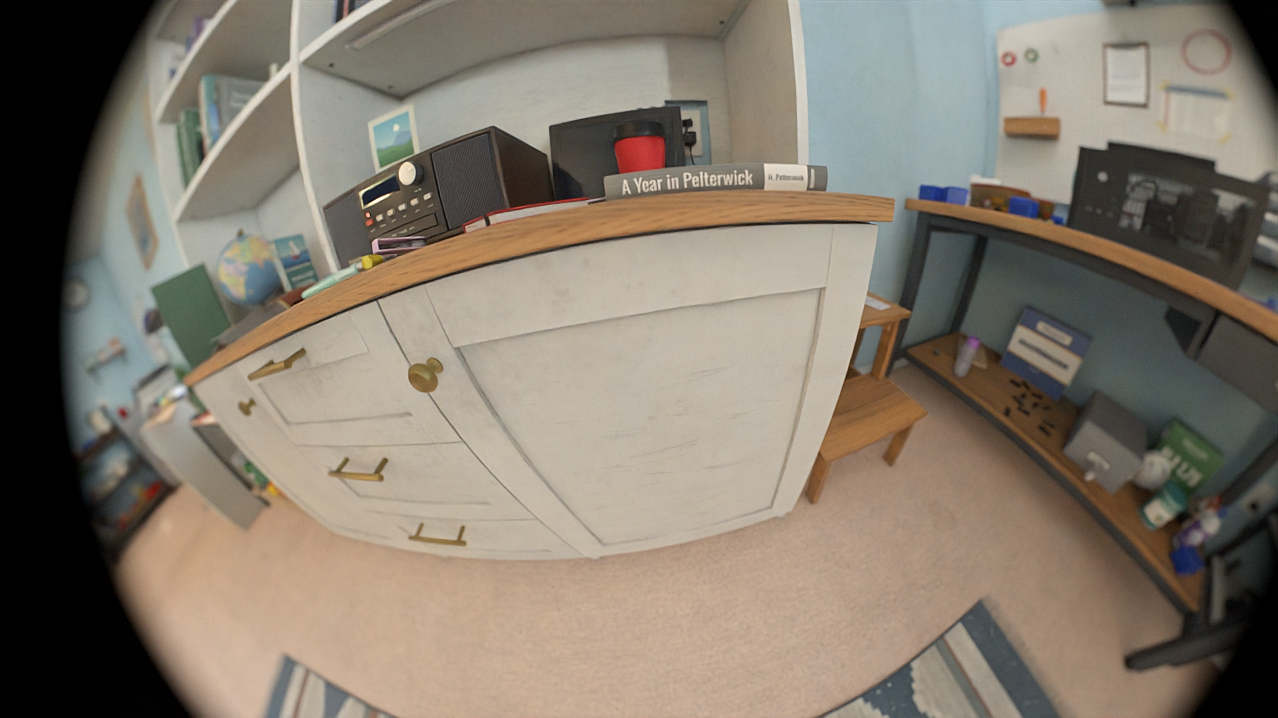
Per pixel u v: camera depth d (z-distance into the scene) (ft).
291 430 0.545
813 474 2.046
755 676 0.944
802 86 0.886
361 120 0.667
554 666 0.959
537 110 1.325
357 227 0.688
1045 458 1.187
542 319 0.702
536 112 1.330
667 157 1.361
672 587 1.590
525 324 0.696
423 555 1.472
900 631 0.958
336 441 0.671
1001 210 1.541
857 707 0.588
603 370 0.858
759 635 1.205
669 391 0.963
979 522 1.420
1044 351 1.736
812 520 1.971
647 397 0.954
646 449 1.098
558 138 1.256
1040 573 0.721
